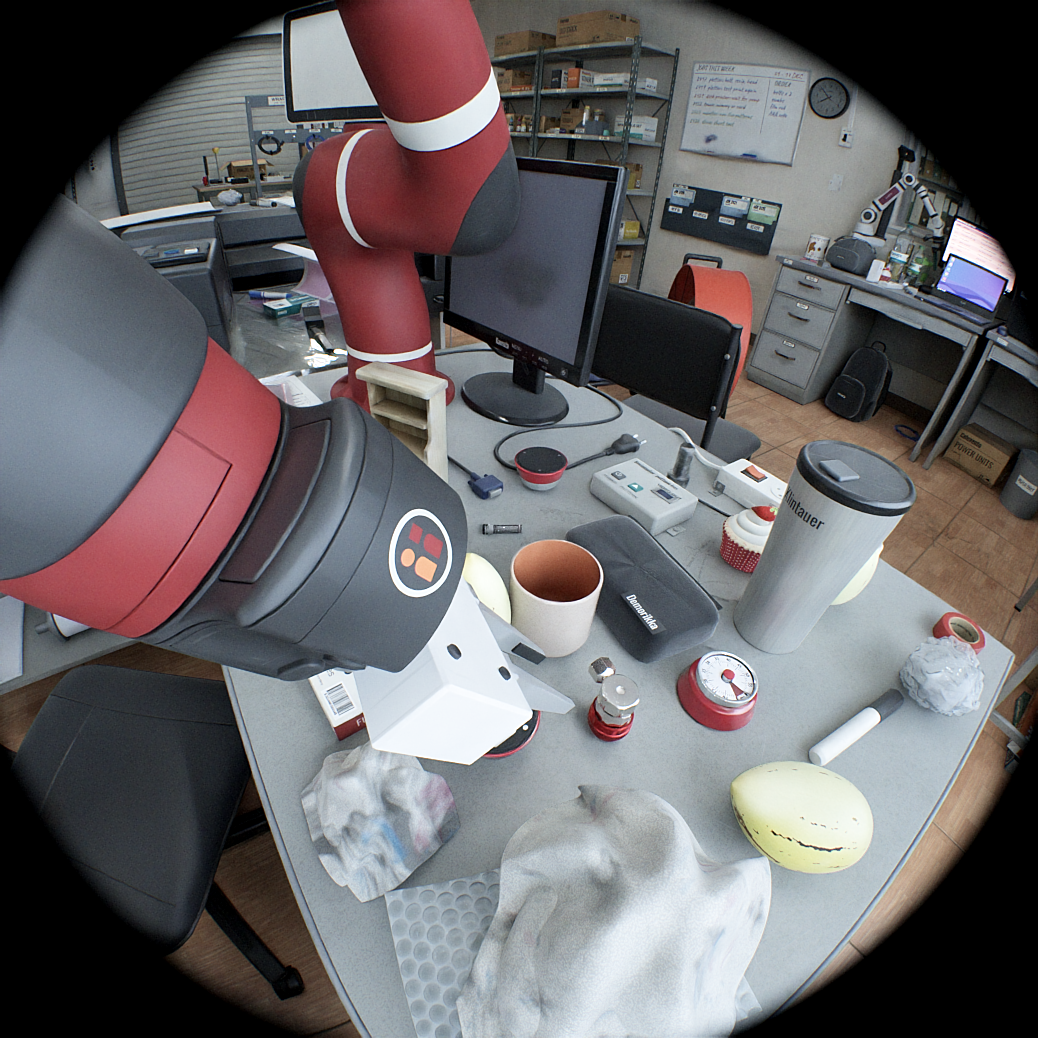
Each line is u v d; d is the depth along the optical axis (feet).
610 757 1.219
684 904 0.628
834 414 8.812
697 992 0.599
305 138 9.259
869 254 7.306
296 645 0.397
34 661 3.103
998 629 4.779
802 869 0.916
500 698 0.574
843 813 0.903
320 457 0.358
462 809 1.102
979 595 5.200
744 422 8.221
